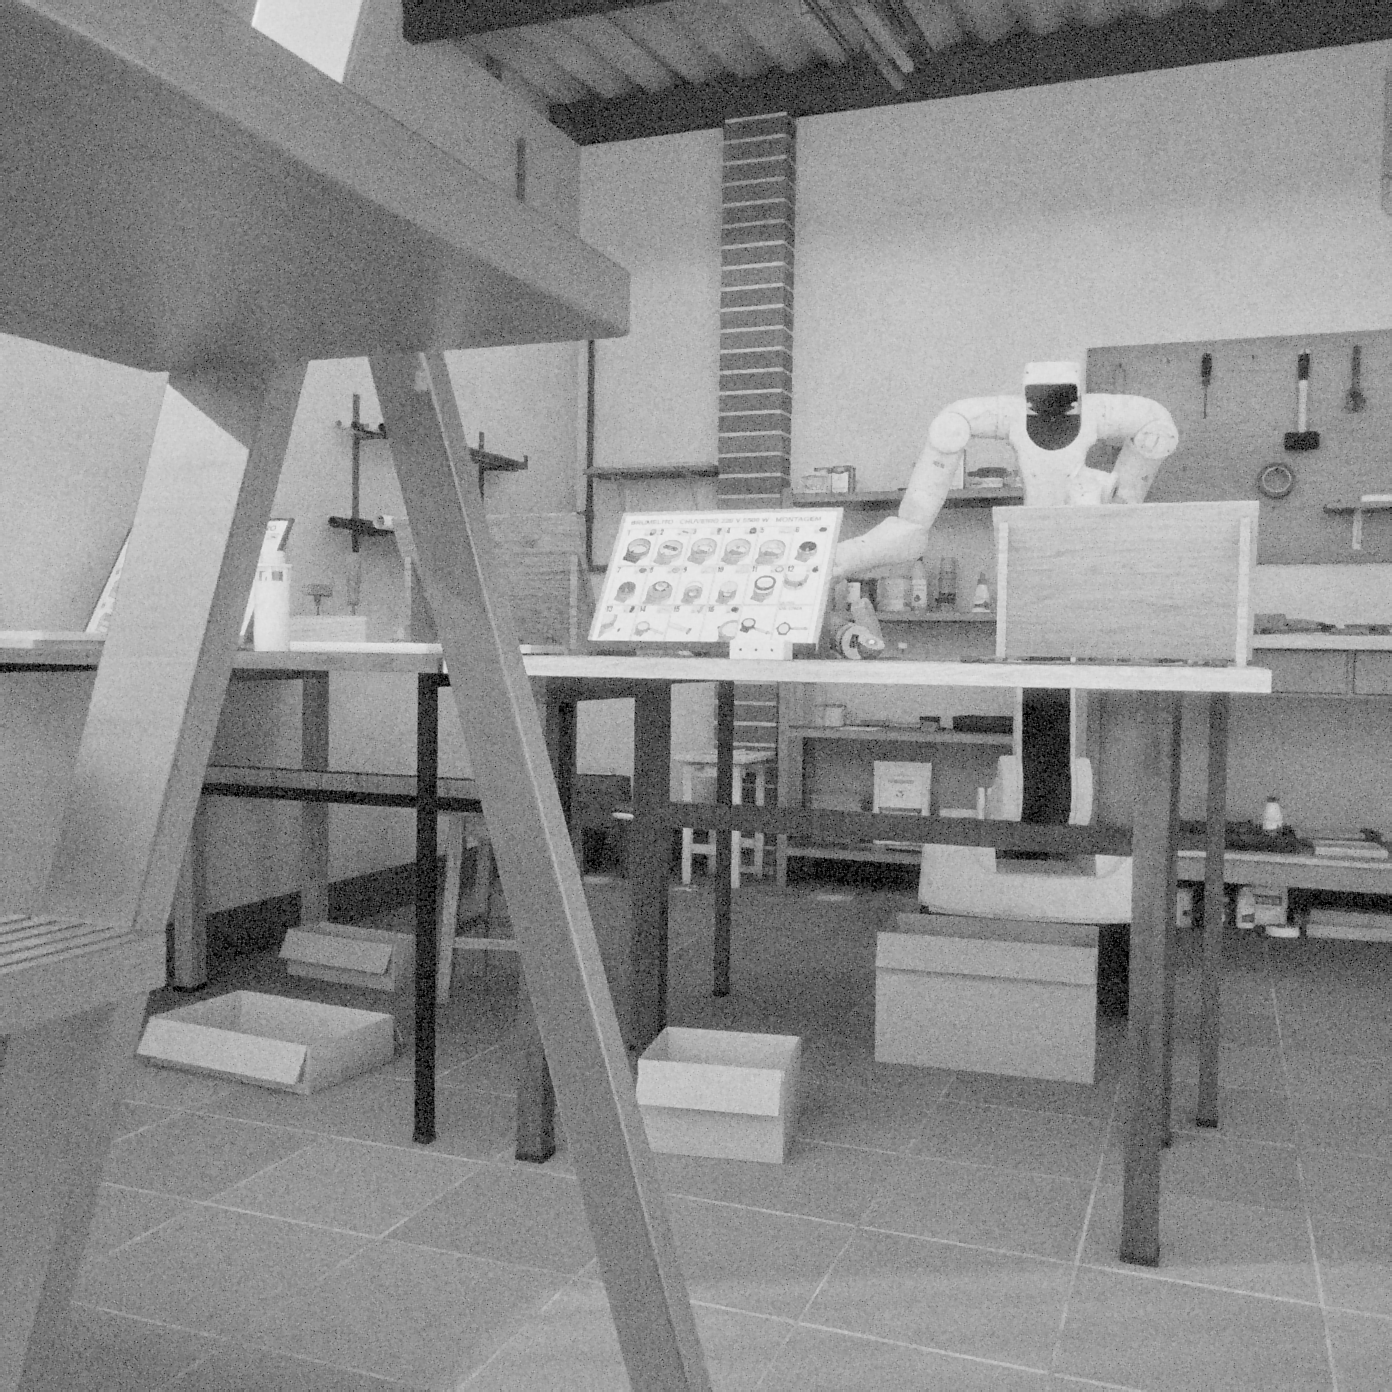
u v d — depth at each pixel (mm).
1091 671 1790
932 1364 1565
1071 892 2997
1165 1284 1773
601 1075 484
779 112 4907
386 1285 1738
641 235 5191
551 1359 1564
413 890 4313
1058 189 4632
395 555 4169
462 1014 3018
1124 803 4612
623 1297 484
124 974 505
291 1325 1632
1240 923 4113
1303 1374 1556
